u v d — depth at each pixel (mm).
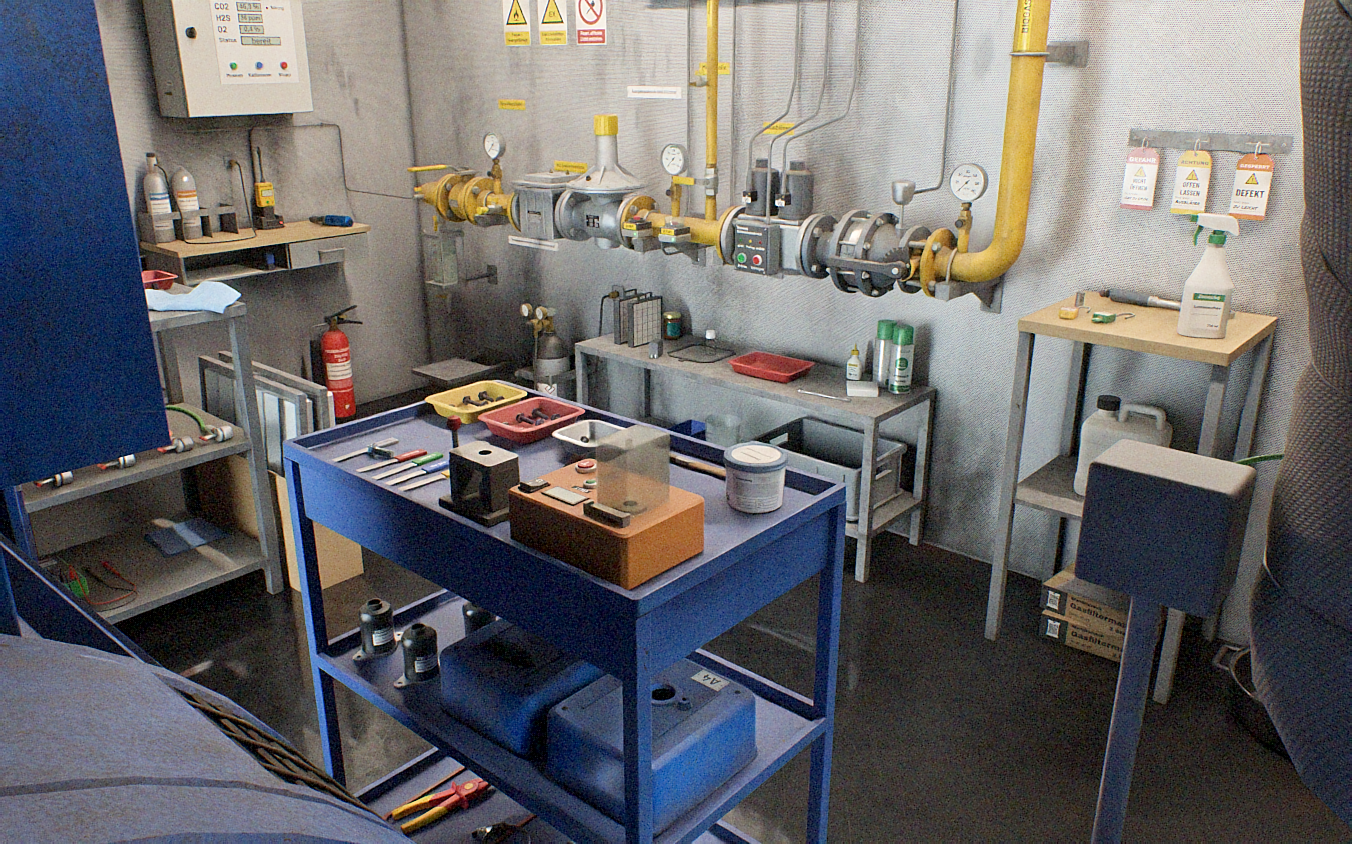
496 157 3799
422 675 1687
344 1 4151
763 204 3035
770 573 1375
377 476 1538
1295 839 2040
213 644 2735
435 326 4767
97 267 634
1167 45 2469
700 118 3451
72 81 602
